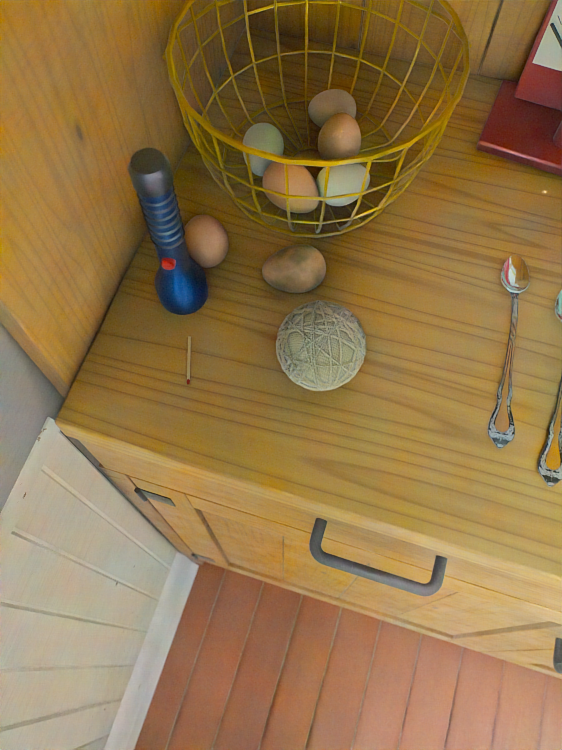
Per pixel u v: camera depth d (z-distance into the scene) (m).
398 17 0.558
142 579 1.015
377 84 0.611
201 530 0.877
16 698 0.650
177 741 1.204
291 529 0.665
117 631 0.955
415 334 0.536
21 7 0.339
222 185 0.545
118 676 1.038
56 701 0.774
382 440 0.498
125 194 0.522
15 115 0.358
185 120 0.515
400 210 0.588
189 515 0.791
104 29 0.423
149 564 1.032
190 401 0.513
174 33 0.499
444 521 0.473
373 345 0.532
